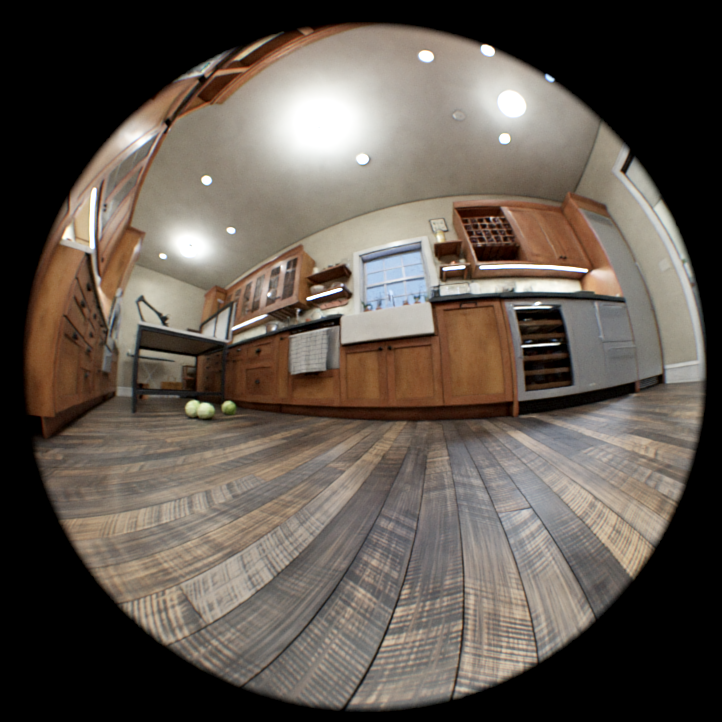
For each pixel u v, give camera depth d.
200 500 0.249
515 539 0.150
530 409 0.980
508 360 1.028
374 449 0.729
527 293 0.964
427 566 0.157
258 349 1.922
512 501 0.249
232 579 0.098
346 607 0.096
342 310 2.273
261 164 1.182
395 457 0.626
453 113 0.556
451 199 1.829
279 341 1.824
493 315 1.094
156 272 2.220
